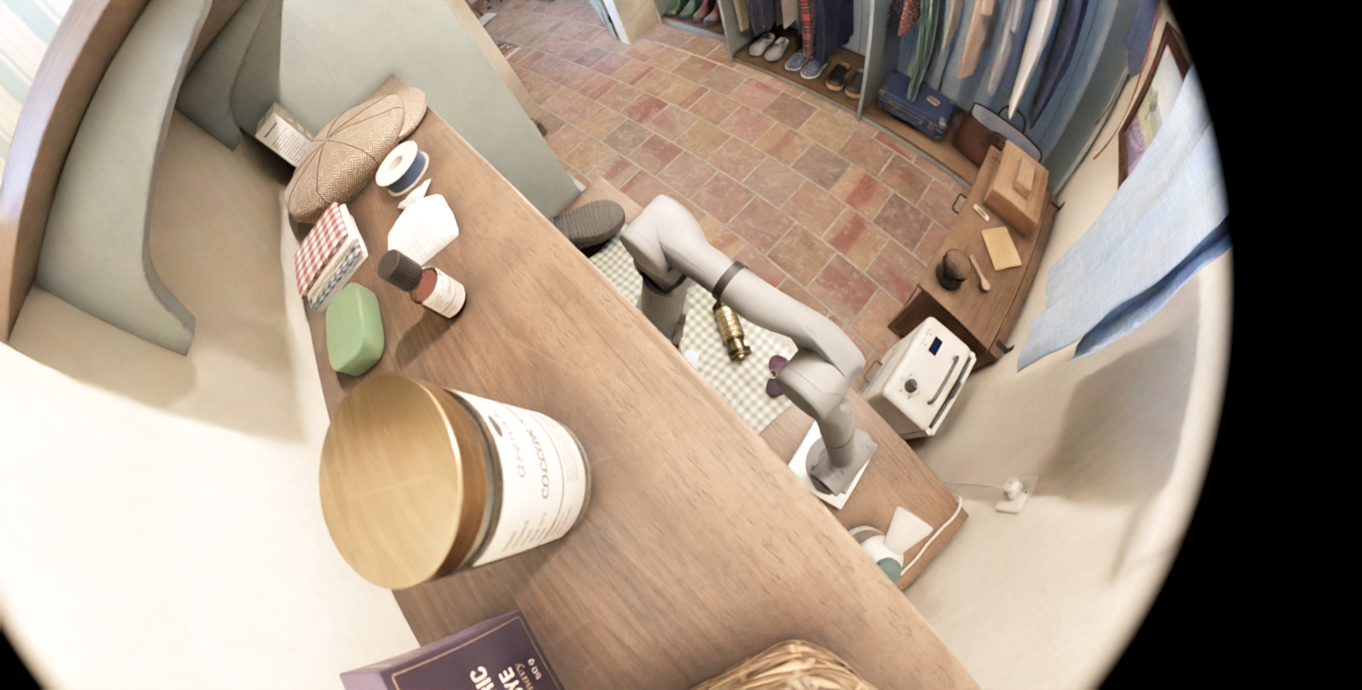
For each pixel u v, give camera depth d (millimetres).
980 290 851
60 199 91
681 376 213
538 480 153
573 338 251
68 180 92
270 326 337
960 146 1302
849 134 1725
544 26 3507
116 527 84
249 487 195
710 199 1941
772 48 2028
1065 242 586
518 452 148
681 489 187
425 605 210
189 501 144
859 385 1307
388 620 200
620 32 2728
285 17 441
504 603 193
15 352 61
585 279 265
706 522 174
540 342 260
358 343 299
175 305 197
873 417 601
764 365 742
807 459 610
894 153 1570
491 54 2270
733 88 2176
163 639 64
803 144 1827
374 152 435
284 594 155
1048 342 257
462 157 388
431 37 623
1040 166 720
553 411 236
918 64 1130
